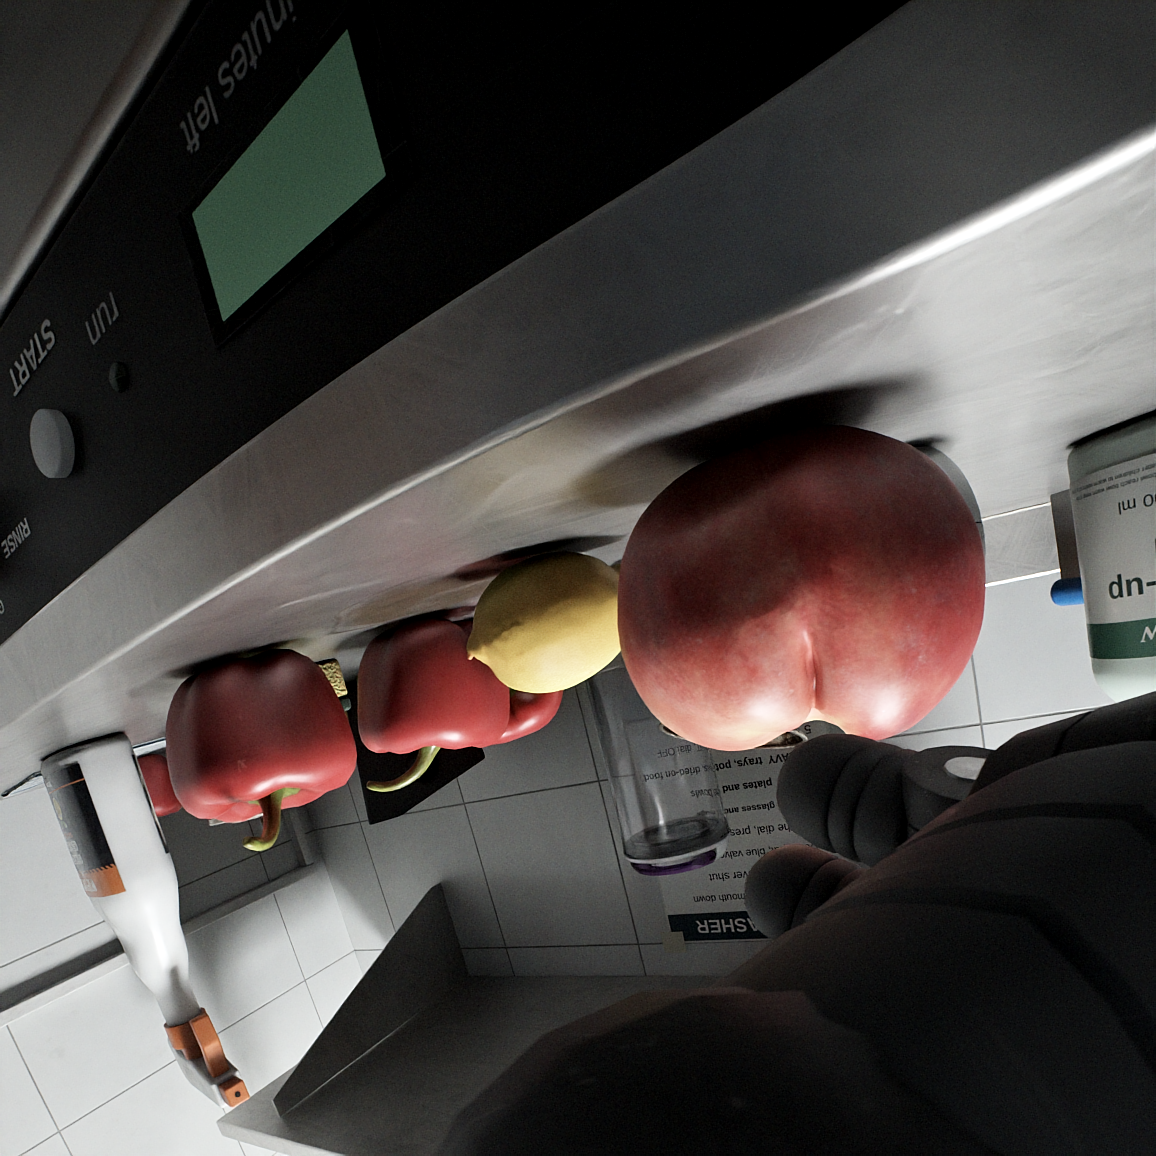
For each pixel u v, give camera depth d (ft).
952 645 0.508
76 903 2.665
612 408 0.422
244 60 0.473
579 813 2.833
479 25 0.391
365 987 2.921
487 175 0.421
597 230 0.358
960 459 0.847
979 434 0.714
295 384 0.555
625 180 0.385
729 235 0.329
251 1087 3.248
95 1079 2.665
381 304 0.492
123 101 0.548
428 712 1.161
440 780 2.289
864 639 0.502
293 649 1.131
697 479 0.558
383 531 0.578
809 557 0.492
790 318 0.337
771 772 2.390
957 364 0.461
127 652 0.727
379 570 0.730
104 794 1.465
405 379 0.449
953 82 0.268
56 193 0.618
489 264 0.443
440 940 3.300
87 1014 2.665
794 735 1.230
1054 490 1.442
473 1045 2.729
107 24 0.522
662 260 0.349
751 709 0.558
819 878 0.444
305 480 0.519
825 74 0.287
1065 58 0.251
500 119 0.405
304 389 0.552
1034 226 0.288
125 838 1.496
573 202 0.403
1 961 2.418
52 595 0.848
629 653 0.610
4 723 0.926
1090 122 0.253
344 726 1.063
